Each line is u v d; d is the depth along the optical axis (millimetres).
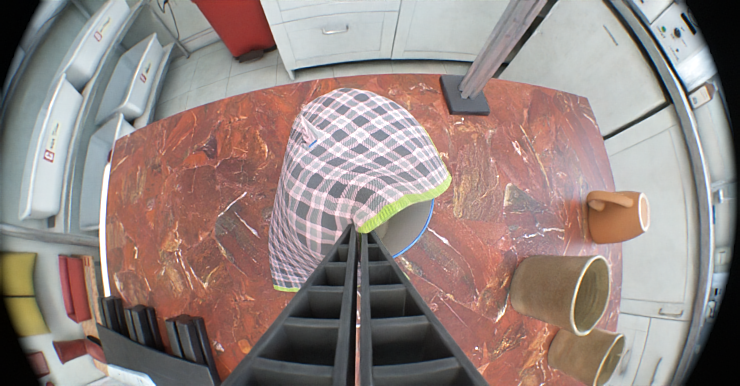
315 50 872
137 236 232
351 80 281
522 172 263
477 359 216
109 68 686
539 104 288
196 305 220
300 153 144
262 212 246
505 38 155
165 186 248
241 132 264
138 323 171
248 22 849
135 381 134
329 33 747
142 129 266
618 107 378
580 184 264
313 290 60
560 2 432
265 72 1083
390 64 1102
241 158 258
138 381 136
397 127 153
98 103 663
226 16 759
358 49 908
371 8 678
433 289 234
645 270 292
